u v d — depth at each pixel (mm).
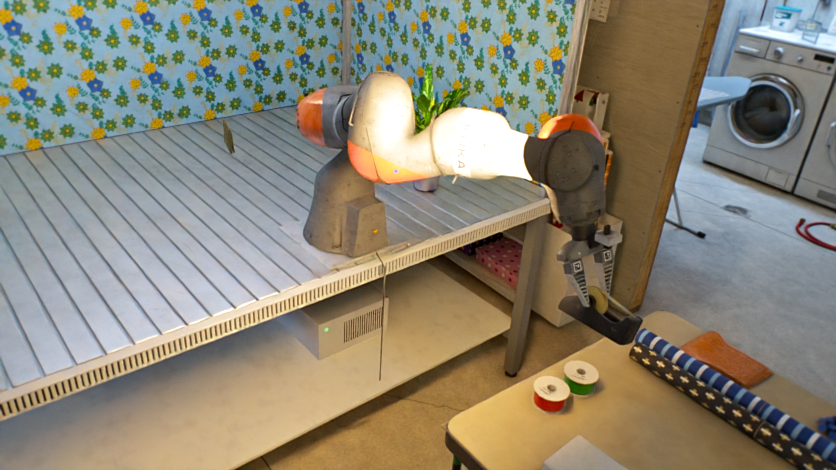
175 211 2031
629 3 2701
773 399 1612
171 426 2044
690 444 1464
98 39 2363
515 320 2574
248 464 2228
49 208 1999
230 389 2204
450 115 1291
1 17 2149
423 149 1300
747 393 1555
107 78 2437
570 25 2084
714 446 1463
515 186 2355
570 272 1255
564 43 2120
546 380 1556
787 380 1680
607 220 2837
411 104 1351
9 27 2175
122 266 1741
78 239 1849
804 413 1575
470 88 2506
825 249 3872
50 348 1436
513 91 2343
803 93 4311
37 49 2253
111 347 1452
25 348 1431
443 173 1324
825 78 4185
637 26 2698
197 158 2404
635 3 2679
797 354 2956
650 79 2710
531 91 2279
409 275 2900
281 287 1699
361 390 2237
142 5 2411
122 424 2039
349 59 3058
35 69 2274
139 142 2506
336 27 2977
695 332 1840
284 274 1754
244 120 2792
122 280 1683
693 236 3917
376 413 2475
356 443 2339
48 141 2396
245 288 1699
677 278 3477
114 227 1921
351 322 2385
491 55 2378
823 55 4156
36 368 1378
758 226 4090
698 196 4443
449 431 1463
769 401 1605
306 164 2416
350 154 1371
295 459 2259
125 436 1998
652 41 2660
